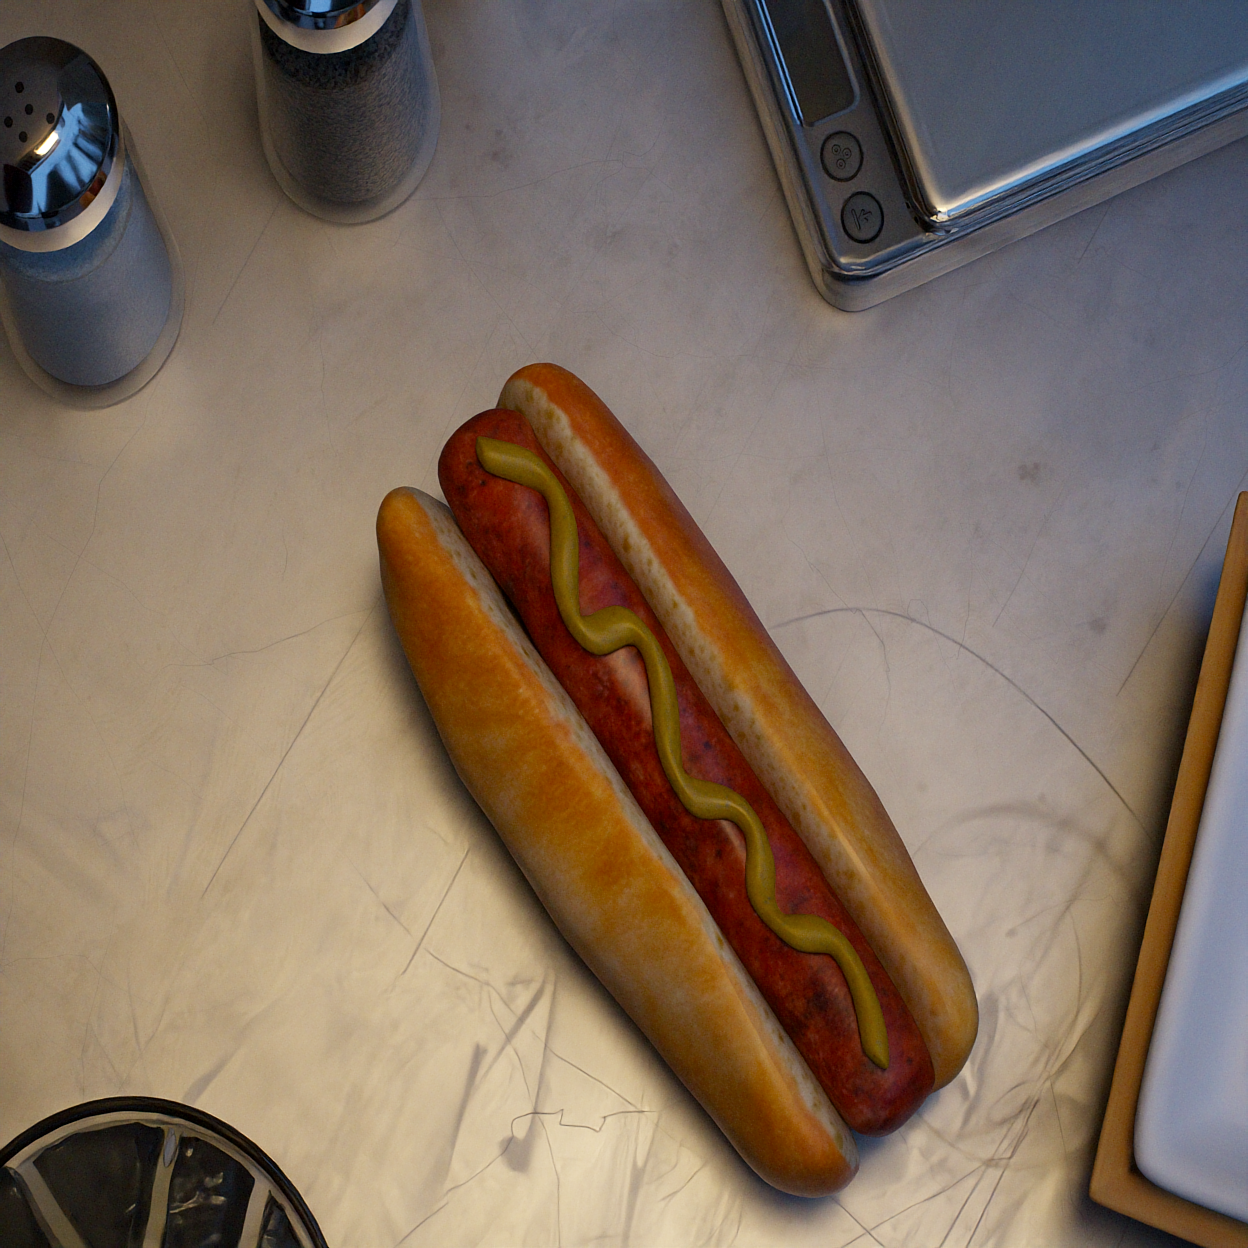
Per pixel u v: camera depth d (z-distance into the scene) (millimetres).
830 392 706
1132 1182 633
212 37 723
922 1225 669
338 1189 669
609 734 648
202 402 705
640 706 644
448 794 687
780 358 708
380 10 644
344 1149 671
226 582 696
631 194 716
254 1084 674
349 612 695
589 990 679
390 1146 671
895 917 638
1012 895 683
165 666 692
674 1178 670
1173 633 695
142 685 692
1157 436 705
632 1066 675
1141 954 643
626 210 715
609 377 707
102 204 637
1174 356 709
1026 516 701
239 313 709
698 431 704
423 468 702
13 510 700
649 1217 669
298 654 693
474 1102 673
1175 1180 622
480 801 659
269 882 683
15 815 685
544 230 714
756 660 650
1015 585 697
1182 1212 632
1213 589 698
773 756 644
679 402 706
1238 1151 635
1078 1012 678
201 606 695
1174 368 708
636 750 645
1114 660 694
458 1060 675
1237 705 640
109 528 699
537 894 659
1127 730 691
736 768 646
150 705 691
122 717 690
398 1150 671
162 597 696
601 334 709
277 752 689
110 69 721
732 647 648
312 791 687
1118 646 695
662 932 636
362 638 694
